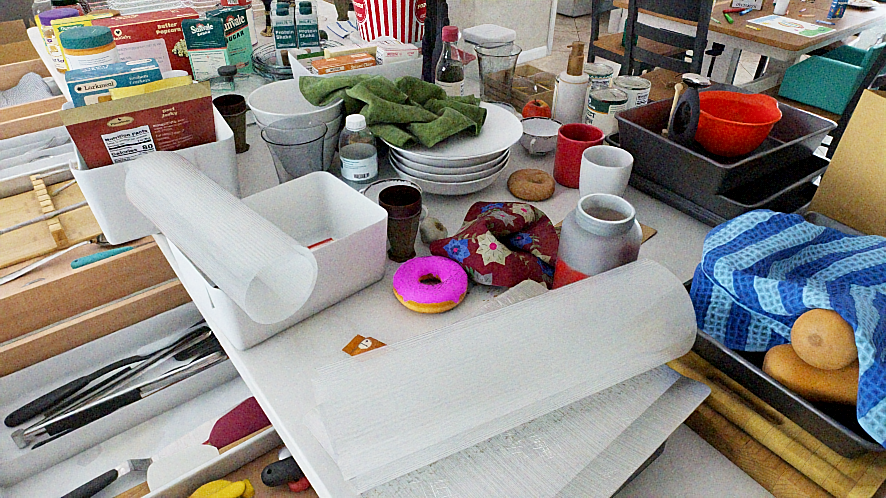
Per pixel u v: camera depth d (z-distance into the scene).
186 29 1.324
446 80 1.212
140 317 0.933
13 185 1.332
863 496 0.513
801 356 0.543
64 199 1.315
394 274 0.848
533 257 0.840
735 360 0.593
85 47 1.179
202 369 0.855
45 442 0.788
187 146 0.876
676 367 0.640
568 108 1.147
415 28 1.462
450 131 0.969
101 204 0.851
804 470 0.546
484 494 0.491
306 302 0.748
